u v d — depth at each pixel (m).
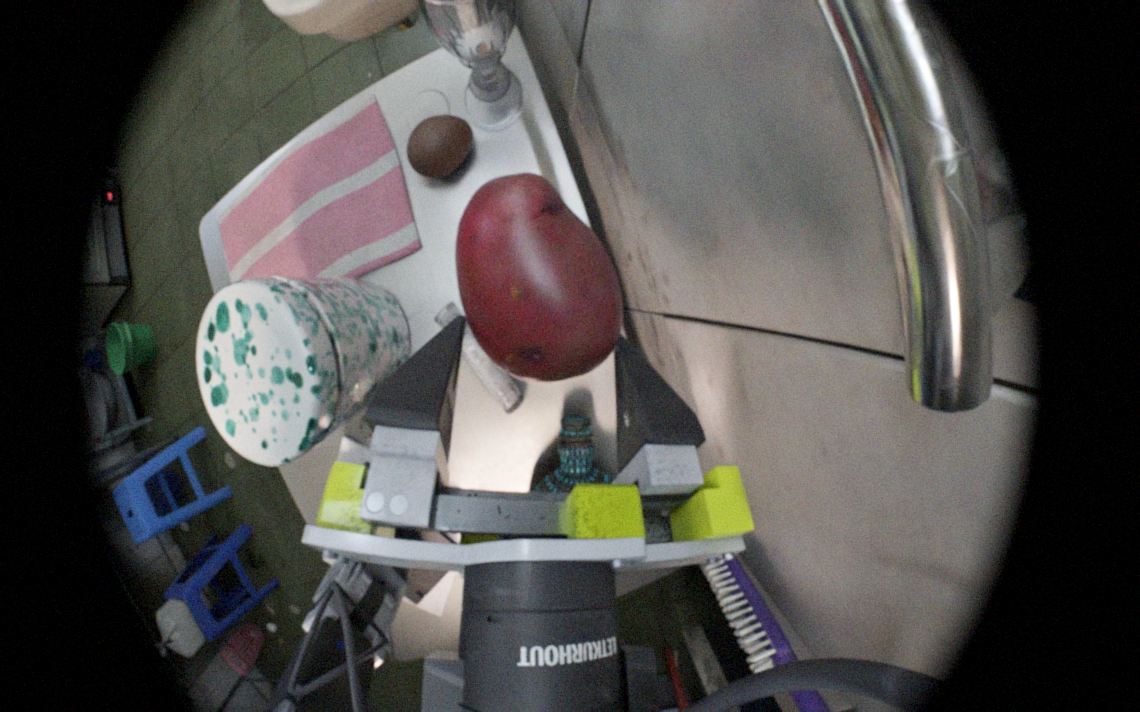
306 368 0.199
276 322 0.193
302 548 1.211
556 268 0.110
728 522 0.105
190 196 0.959
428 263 0.370
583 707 0.066
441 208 0.362
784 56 0.088
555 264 0.110
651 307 0.357
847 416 0.120
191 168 0.940
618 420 0.146
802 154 0.101
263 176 0.334
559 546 0.086
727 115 0.133
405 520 0.091
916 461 0.085
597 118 0.302
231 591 1.147
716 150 0.152
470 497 0.103
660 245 0.272
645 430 0.118
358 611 0.251
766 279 0.152
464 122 0.313
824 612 0.165
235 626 1.034
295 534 1.199
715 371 0.249
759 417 0.201
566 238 0.112
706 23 0.116
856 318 0.102
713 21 0.111
